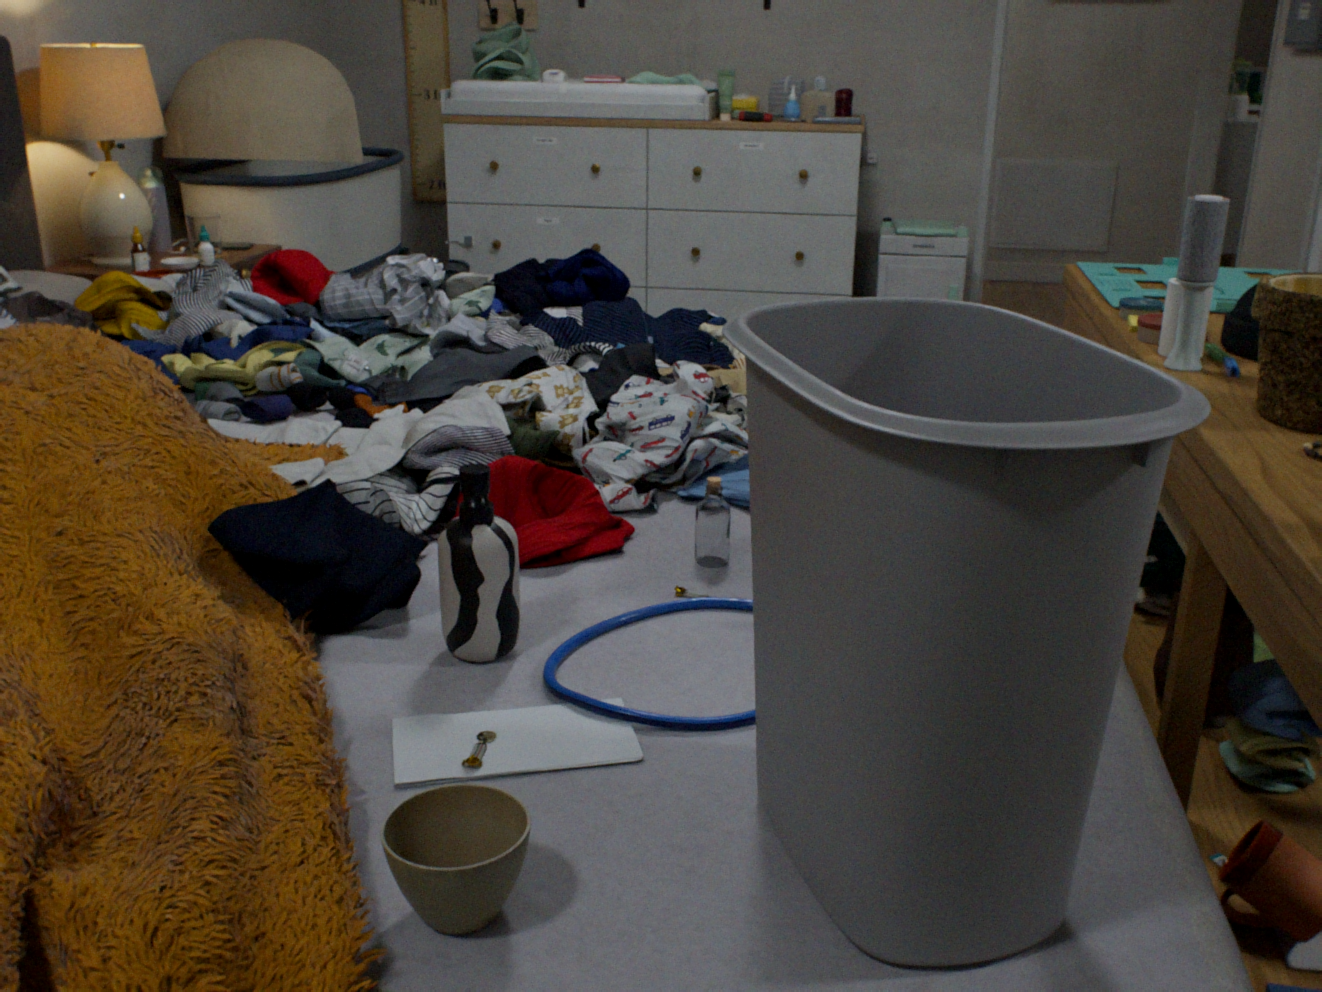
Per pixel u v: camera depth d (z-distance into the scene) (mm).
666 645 1274
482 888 834
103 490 1249
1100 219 6091
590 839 970
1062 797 802
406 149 4561
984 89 4211
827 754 836
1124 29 5809
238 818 888
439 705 1156
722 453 1711
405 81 4480
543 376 1843
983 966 843
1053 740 776
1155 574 2098
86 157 3108
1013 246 6196
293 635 1201
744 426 1829
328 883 861
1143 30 5799
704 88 3988
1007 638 734
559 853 953
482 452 1607
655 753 1085
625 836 974
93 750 1007
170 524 1282
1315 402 1411
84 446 1297
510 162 4004
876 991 821
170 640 1083
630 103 3890
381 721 1128
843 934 872
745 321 903
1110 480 707
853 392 995
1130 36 5815
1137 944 866
